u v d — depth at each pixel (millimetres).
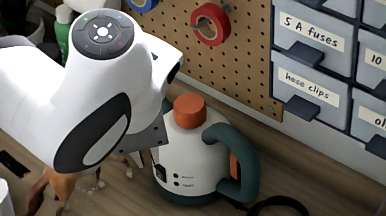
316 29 991
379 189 1286
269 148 1410
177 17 1370
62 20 1477
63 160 910
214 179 1314
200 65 1399
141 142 1121
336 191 1353
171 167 1295
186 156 1279
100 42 896
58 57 1341
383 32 893
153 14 1408
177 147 1284
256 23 1253
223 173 1322
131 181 1391
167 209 1343
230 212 1332
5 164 1431
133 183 1387
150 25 1431
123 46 896
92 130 905
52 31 1669
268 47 1264
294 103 1068
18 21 1552
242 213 1329
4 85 925
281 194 1354
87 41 896
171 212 1338
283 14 1013
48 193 1380
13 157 1443
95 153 933
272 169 1394
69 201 1365
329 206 1331
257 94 1343
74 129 897
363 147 1239
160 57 1054
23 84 921
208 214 1331
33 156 1444
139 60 922
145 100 996
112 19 913
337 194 1348
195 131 1287
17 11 1534
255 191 1257
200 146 1281
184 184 1310
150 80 985
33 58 944
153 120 1047
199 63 1399
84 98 900
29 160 1438
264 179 1380
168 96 1524
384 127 1005
